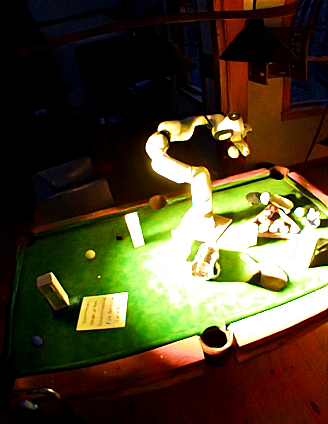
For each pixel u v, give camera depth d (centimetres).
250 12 85.7
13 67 77.7
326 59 269.0
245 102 259.0
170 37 372.8
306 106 298.4
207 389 158.9
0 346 112.6
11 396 77.2
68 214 251.4
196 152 407.3
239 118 141.5
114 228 181.2
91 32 78.9
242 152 161.1
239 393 152.7
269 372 160.3
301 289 124.2
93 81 687.3
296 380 150.8
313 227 153.1
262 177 200.1
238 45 92.3
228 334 112.8
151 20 81.3
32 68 79.5
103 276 148.2
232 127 144.8
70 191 241.7
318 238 122.8
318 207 168.8
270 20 224.9
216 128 147.3
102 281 145.5
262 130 298.6
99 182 250.0
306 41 209.1
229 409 144.9
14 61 76.5
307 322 122.8
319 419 135.2
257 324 109.4
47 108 707.3
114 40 616.5
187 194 194.6
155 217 184.6
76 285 145.8
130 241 168.3
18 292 146.5
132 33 659.3
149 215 187.5
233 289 130.1
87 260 160.1
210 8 204.8
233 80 243.0
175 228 172.3
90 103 770.6
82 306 133.9
